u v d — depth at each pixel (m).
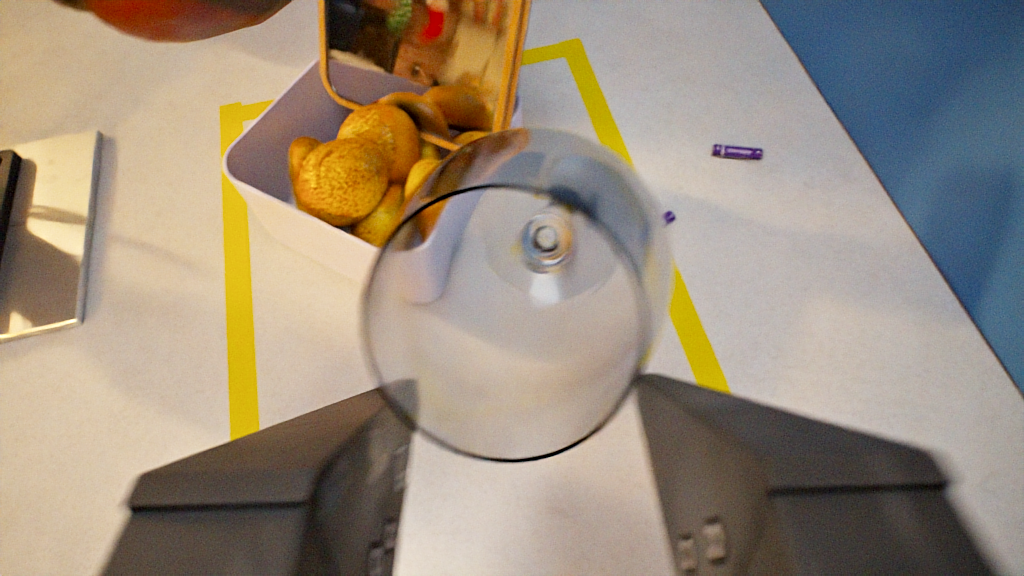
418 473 0.466
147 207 0.599
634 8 0.701
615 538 0.438
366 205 0.477
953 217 0.499
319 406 0.495
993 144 0.449
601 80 0.650
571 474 0.460
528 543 0.439
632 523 0.442
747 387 0.486
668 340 0.508
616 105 0.633
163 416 0.497
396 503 0.151
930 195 0.518
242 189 0.493
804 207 0.563
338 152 0.482
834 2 0.579
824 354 0.495
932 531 0.083
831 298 0.519
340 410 0.137
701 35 0.675
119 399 0.506
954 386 0.478
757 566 0.093
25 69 0.701
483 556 0.436
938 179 0.506
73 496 0.470
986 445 0.456
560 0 0.714
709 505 0.115
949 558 0.081
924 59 0.492
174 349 0.525
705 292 0.527
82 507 0.466
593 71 0.657
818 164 0.585
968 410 0.469
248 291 0.548
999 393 0.474
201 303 0.545
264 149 0.538
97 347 0.529
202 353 0.522
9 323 0.533
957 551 0.081
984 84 0.446
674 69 0.653
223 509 0.089
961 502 0.438
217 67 0.688
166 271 0.563
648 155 0.600
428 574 0.433
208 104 0.661
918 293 0.517
